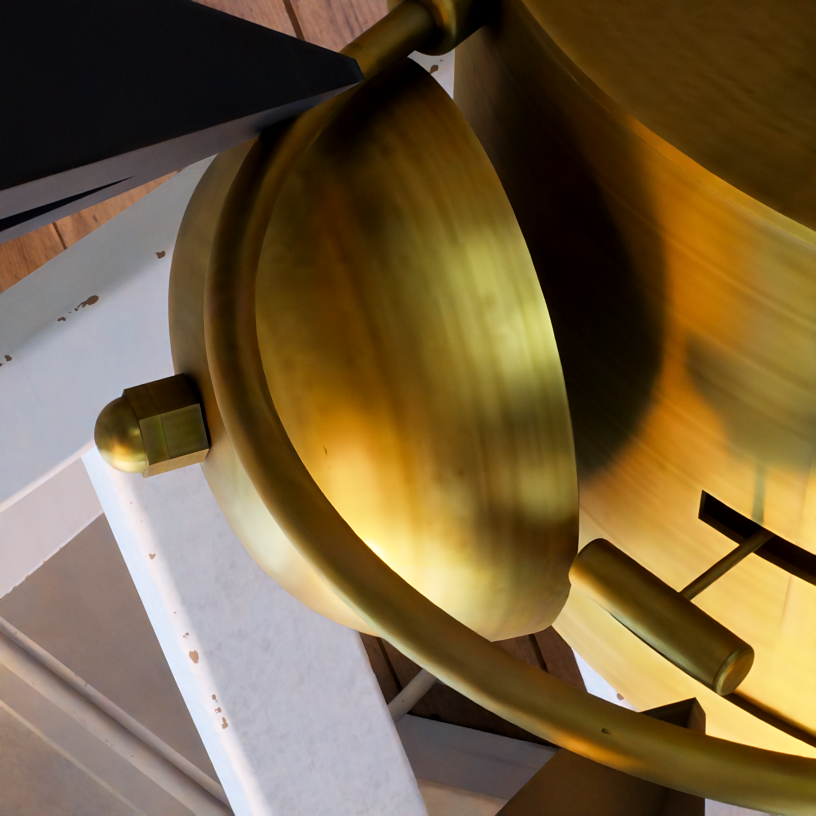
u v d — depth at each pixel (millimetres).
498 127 175
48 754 1891
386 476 160
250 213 151
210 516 559
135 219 543
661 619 159
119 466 171
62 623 1946
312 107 157
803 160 151
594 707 123
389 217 159
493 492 160
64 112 121
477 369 158
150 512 547
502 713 125
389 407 158
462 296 158
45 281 529
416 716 1914
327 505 133
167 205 544
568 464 161
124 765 1881
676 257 157
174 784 1868
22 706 1905
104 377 520
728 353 158
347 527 132
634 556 179
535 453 160
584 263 167
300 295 160
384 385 158
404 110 164
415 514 161
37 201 130
